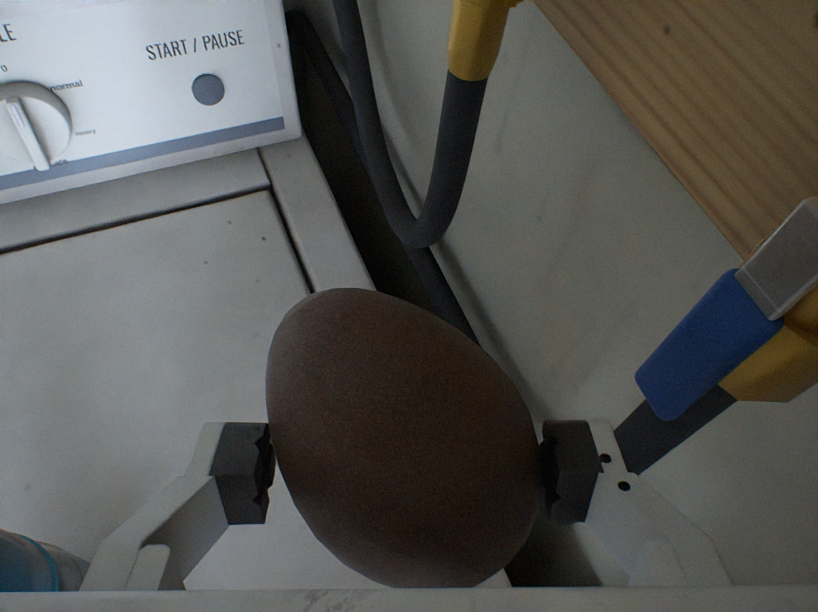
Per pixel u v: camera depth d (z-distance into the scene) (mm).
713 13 188
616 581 402
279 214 542
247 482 135
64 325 463
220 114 539
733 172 199
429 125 469
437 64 425
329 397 130
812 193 176
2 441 415
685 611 100
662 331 285
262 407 443
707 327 138
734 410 257
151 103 511
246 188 548
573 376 375
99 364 449
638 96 228
